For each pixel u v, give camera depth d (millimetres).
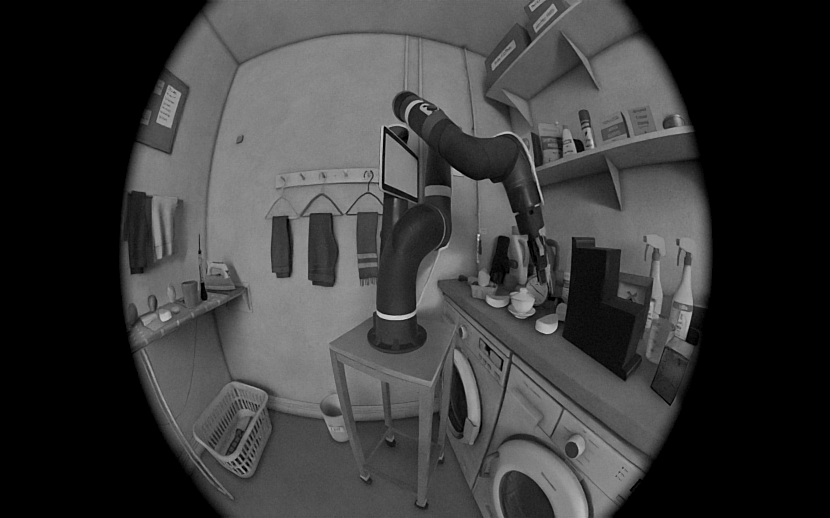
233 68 581
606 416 125
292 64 780
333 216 950
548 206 908
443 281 1049
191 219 561
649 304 194
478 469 520
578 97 539
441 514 430
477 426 548
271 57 718
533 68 634
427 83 998
